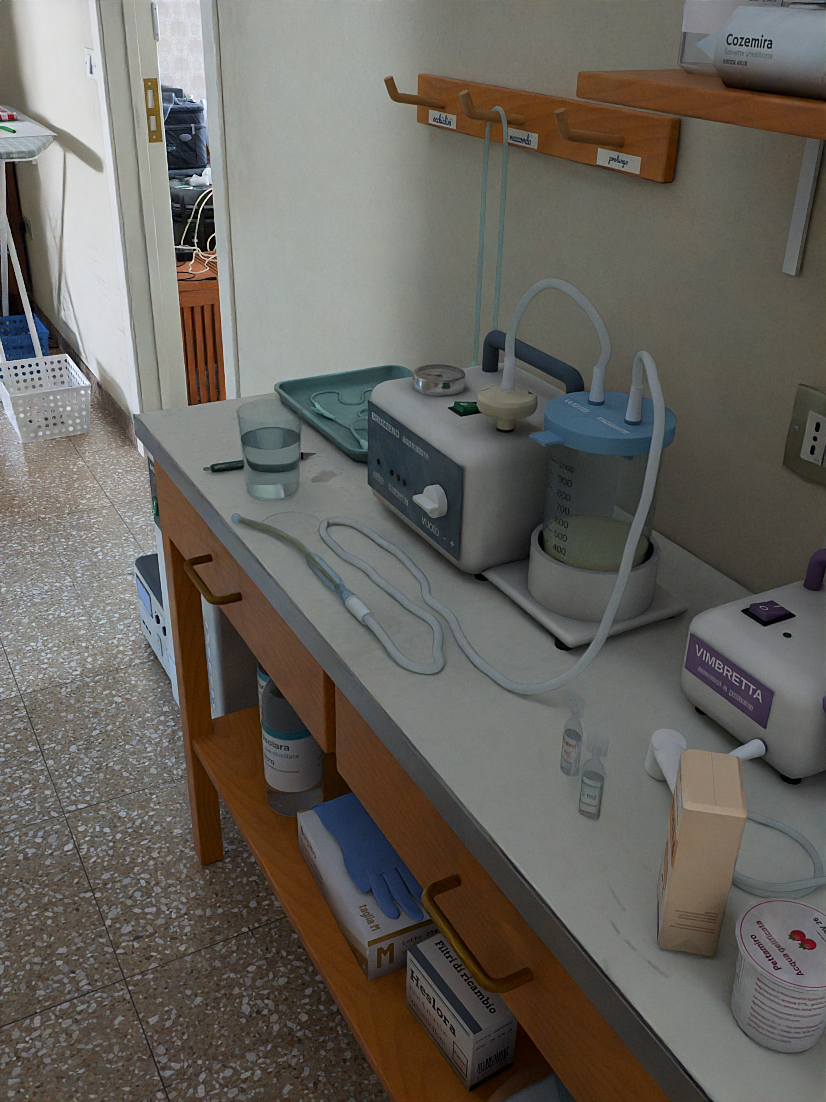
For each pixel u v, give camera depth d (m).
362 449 1.299
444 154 1.402
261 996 1.571
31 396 3.291
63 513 2.938
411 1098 1.144
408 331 1.597
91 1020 1.529
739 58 0.714
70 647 2.363
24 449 3.318
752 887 0.715
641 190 1.086
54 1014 1.536
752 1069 0.595
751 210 0.964
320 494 1.236
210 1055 1.484
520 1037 1.213
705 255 1.026
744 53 0.709
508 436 1.012
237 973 1.607
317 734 1.060
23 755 2.037
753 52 0.702
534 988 0.751
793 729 0.770
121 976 1.597
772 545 1.030
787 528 1.008
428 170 1.447
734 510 1.066
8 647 2.357
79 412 3.396
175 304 3.107
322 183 1.752
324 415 1.436
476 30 1.279
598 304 1.186
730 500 1.068
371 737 0.929
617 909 0.695
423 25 1.380
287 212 1.907
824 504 0.962
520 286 1.313
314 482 1.264
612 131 1.081
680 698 0.901
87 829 1.867
